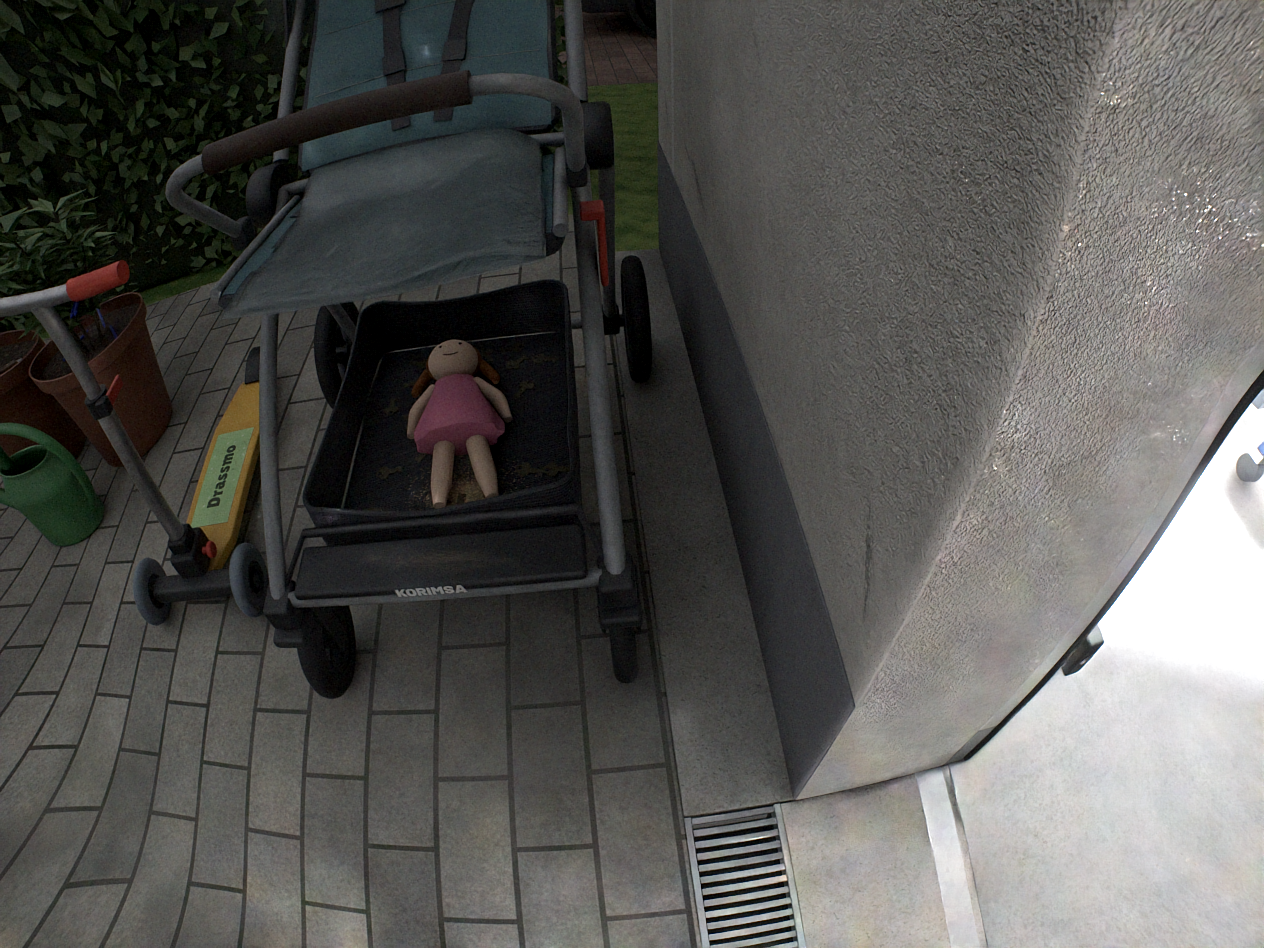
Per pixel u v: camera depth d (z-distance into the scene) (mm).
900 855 704
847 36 376
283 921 625
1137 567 449
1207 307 251
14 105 1250
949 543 375
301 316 1539
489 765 811
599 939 654
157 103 1342
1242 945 564
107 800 703
